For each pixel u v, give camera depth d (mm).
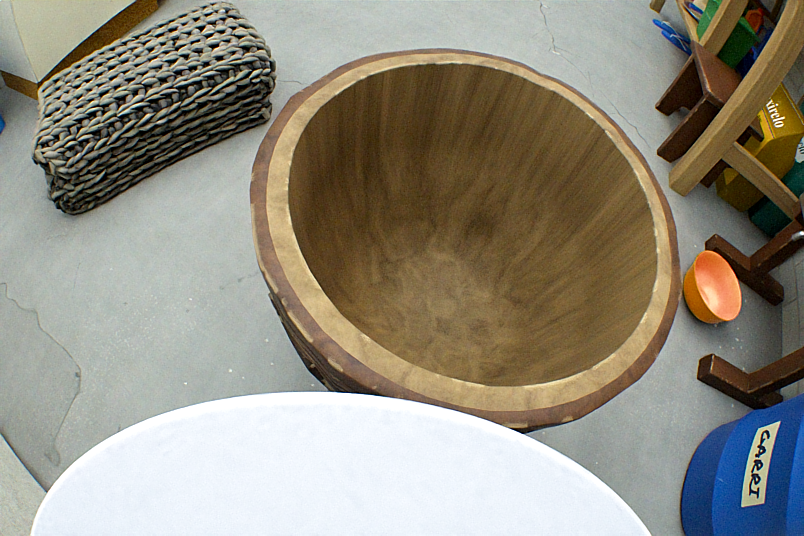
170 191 775
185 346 645
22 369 561
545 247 462
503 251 519
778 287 808
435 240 549
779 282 883
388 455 126
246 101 794
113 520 100
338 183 411
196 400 608
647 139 1033
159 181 783
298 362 660
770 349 774
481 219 515
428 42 1086
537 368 390
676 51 1403
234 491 113
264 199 260
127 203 752
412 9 1172
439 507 119
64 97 634
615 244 353
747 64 998
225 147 838
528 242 483
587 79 1118
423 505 119
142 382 605
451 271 555
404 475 123
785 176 790
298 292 236
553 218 443
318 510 114
